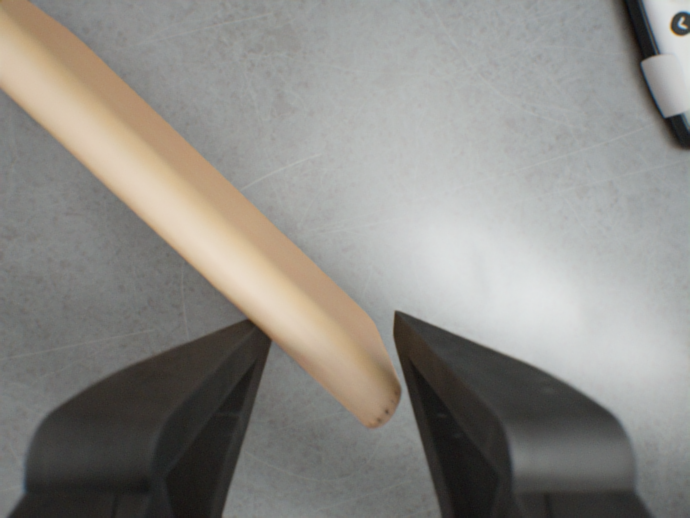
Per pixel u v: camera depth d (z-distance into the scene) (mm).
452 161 210
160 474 70
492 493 98
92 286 210
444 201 211
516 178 211
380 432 220
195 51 203
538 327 218
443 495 101
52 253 209
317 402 218
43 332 212
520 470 67
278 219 210
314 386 217
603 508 65
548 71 207
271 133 206
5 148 204
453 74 206
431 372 106
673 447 225
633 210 214
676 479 226
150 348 214
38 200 206
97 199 207
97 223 208
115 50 202
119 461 66
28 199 206
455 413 91
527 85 208
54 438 68
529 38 206
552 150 210
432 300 215
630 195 213
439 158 209
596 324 218
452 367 93
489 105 208
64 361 213
